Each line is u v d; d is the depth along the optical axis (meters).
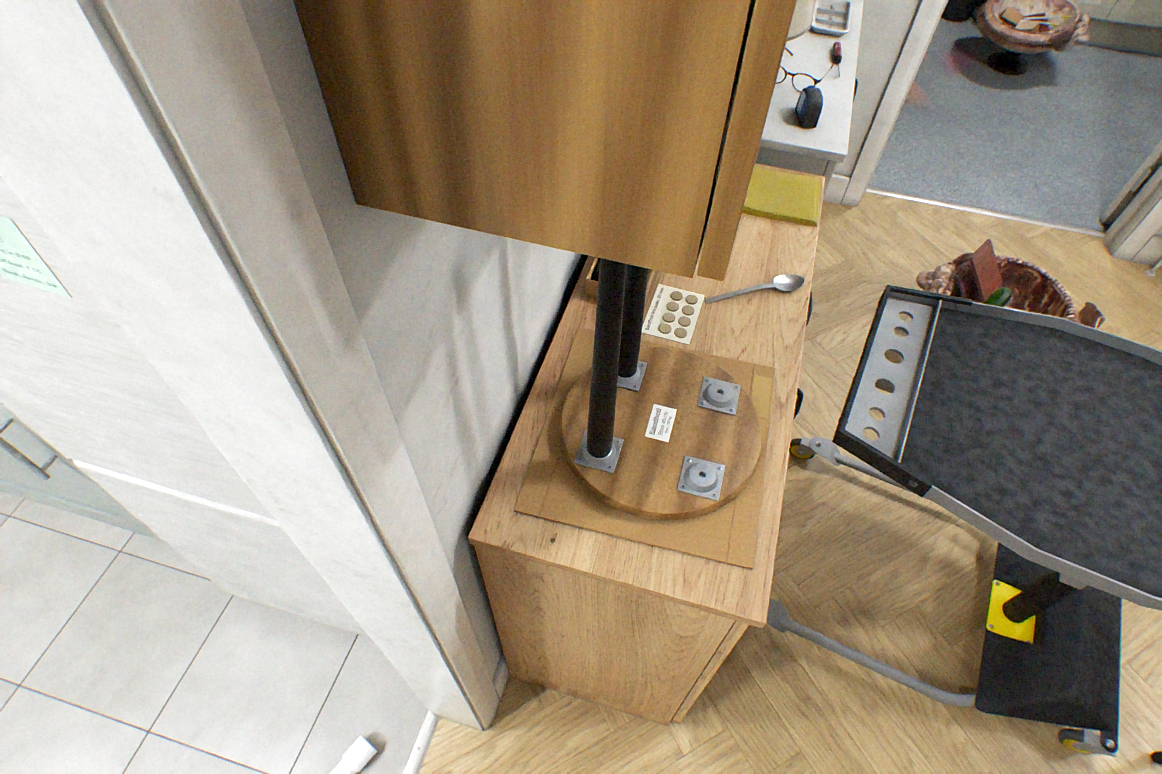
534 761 1.476
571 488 0.964
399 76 0.387
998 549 1.706
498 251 0.805
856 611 1.695
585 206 0.423
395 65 0.382
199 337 0.440
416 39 0.366
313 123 0.412
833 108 1.508
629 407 1.022
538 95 0.372
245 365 0.453
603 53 0.343
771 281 1.232
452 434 0.805
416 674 1.181
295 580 1.334
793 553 1.783
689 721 1.533
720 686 1.580
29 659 1.568
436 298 0.659
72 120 0.312
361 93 0.404
